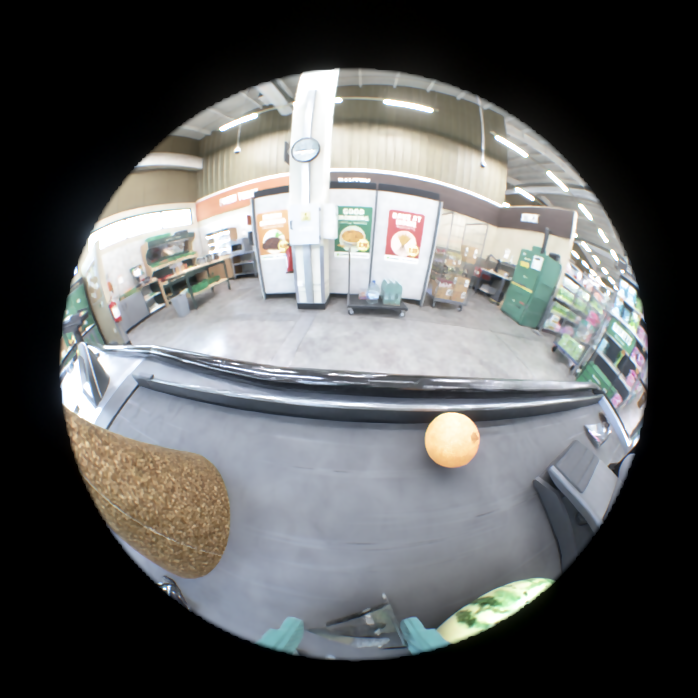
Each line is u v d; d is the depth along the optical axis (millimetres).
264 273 2713
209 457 138
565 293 2280
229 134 1796
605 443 108
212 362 222
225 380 227
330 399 215
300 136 1023
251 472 136
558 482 83
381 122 2125
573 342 1691
